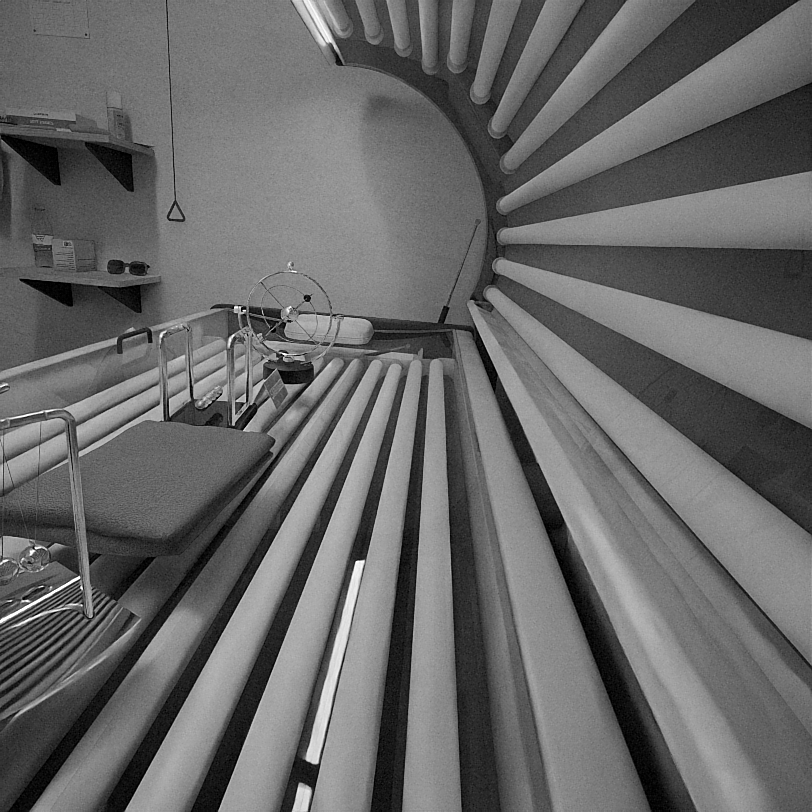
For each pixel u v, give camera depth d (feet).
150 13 5.608
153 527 1.552
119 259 6.369
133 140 5.977
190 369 2.746
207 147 5.960
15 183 6.174
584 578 3.473
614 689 2.832
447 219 6.056
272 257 6.275
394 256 6.203
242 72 5.726
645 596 0.921
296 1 3.770
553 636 1.292
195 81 5.773
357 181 5.986
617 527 1.166
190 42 5.667
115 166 5.747
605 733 1.045
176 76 5.768
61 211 6.240
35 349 6.750
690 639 0.841
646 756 2.411
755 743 0.665
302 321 4.906
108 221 6.247
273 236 6.205
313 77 5.706
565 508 1.286
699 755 0.658
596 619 3.190
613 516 1.222
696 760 0.655
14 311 6.619
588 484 1.365
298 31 5.589
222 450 2.123
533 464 4.112
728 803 0.599
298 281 6.341
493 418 2.899
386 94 5.719
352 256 6.226
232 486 1.960
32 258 6.417
